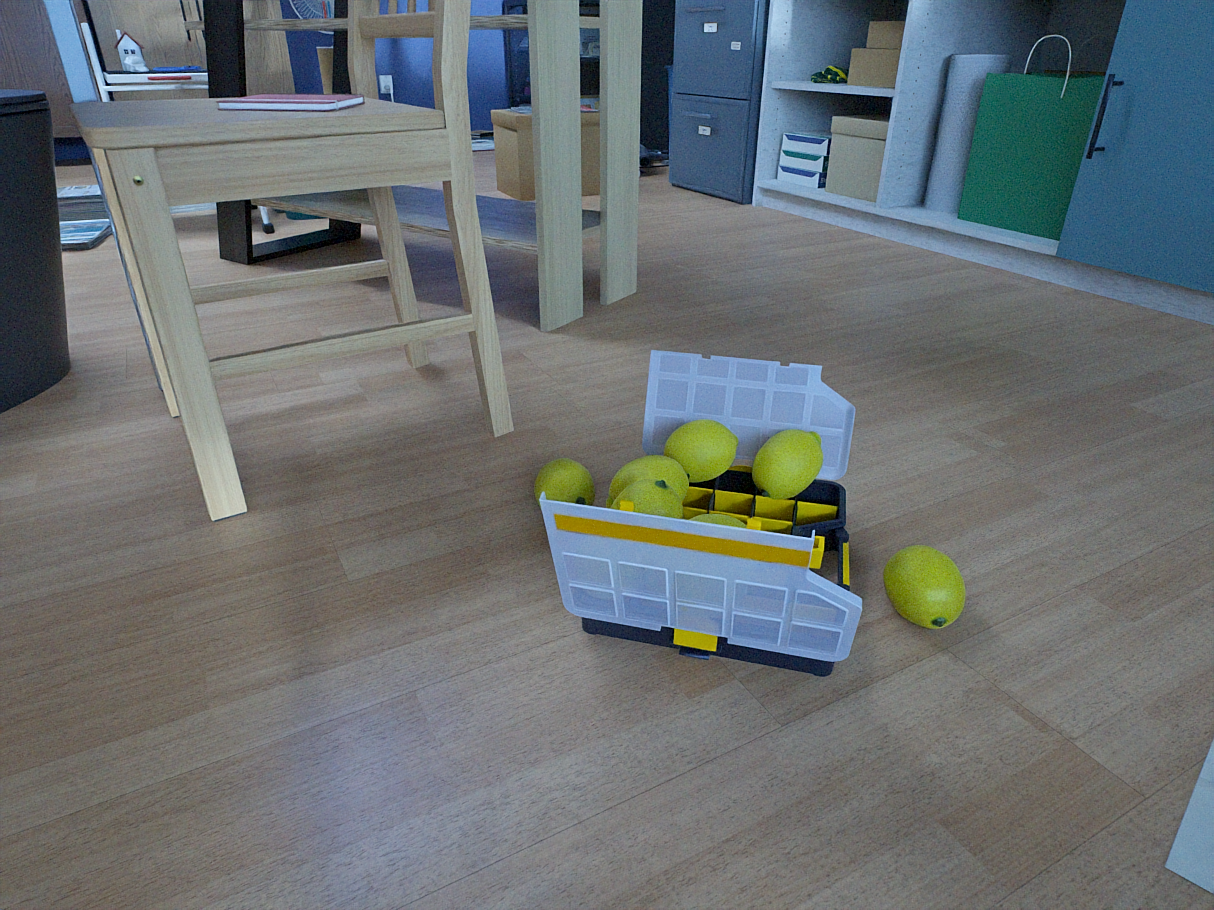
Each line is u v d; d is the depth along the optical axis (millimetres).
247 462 1087
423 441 1144
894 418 1214
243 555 892
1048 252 1854
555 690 707
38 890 541
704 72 2771
